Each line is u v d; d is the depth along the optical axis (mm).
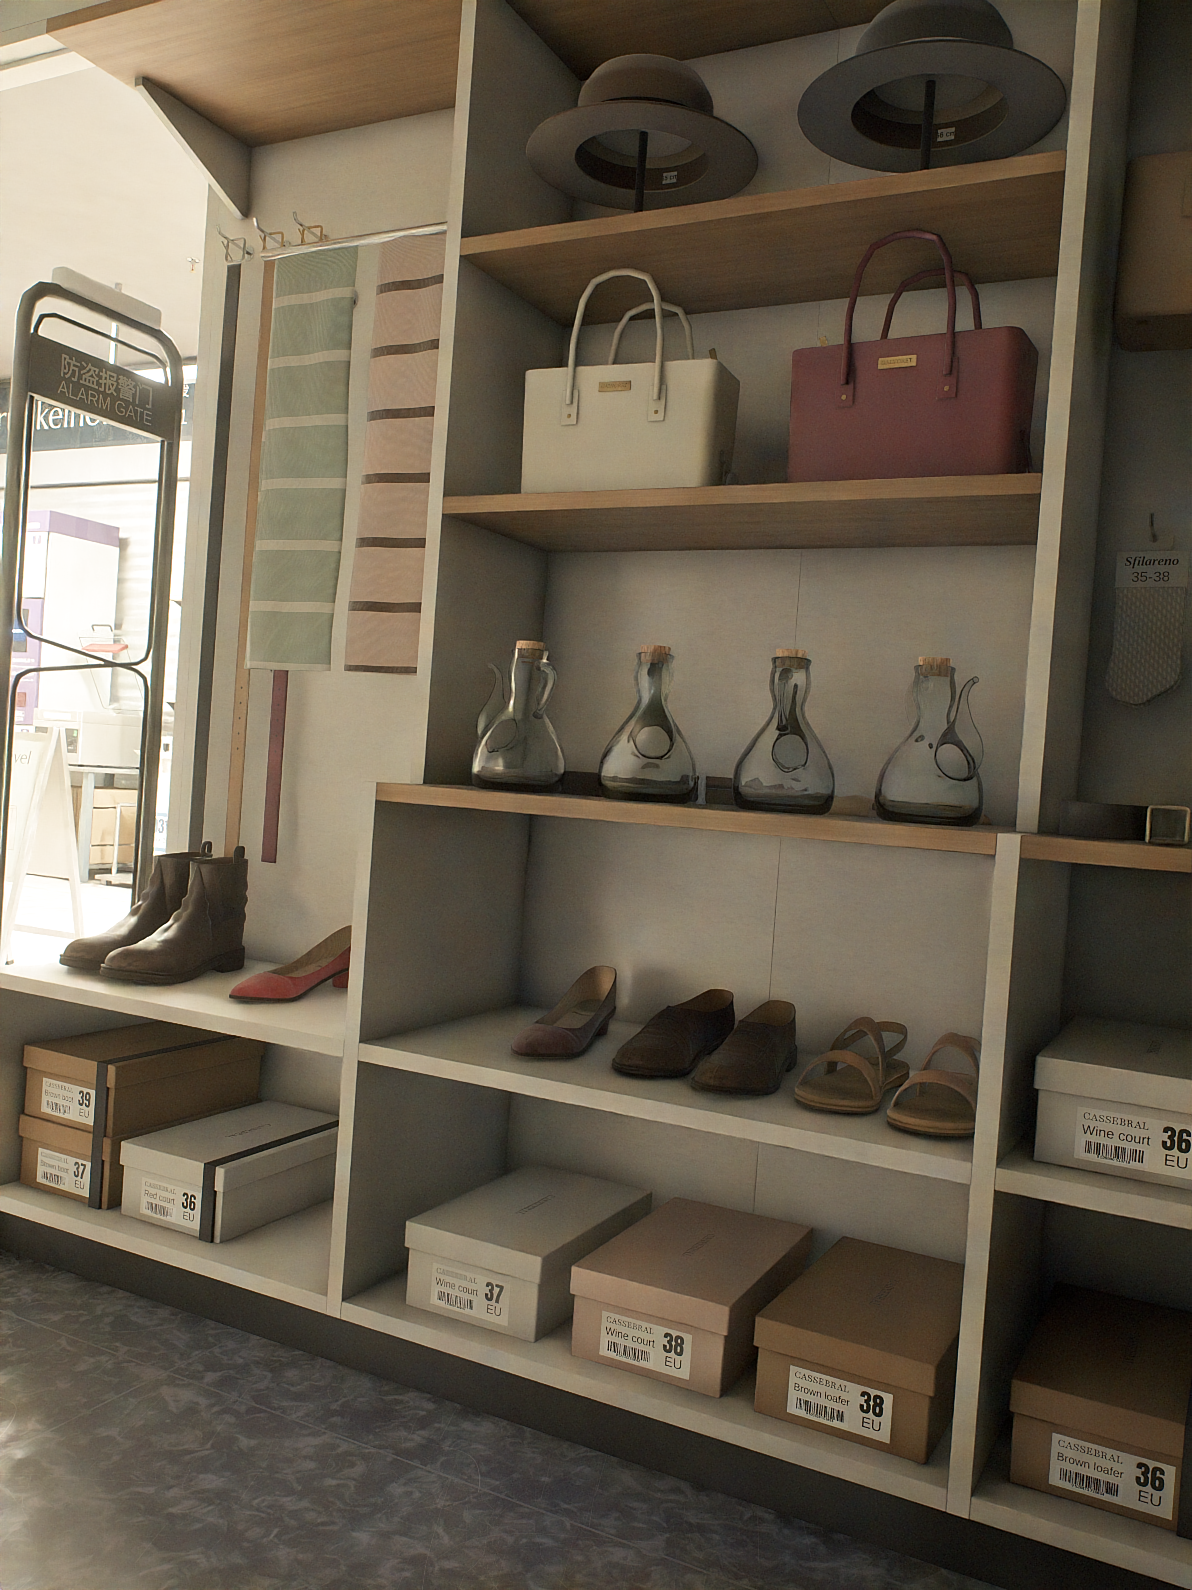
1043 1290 1602
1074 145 1339
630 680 1873
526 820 1936
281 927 2158
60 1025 2020
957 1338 1393
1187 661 1540
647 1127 1849
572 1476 1440
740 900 1791
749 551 1794
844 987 1722
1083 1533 1220
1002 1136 1284
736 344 1807
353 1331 1656
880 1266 1576
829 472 1542
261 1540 1284
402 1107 1704
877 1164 1314
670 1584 1260
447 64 1905
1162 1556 1189
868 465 1518
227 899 2029
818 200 1463
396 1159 1700
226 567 2226
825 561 1744
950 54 1405
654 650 1536
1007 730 1633
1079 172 1337
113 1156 1867
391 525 1827
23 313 1923
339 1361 1665
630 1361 1478
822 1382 1372
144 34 1881
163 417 2171
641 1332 1473
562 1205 1715
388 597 1828
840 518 1543
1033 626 1350
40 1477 1366
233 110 2088
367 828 1610
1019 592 1629
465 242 1678
